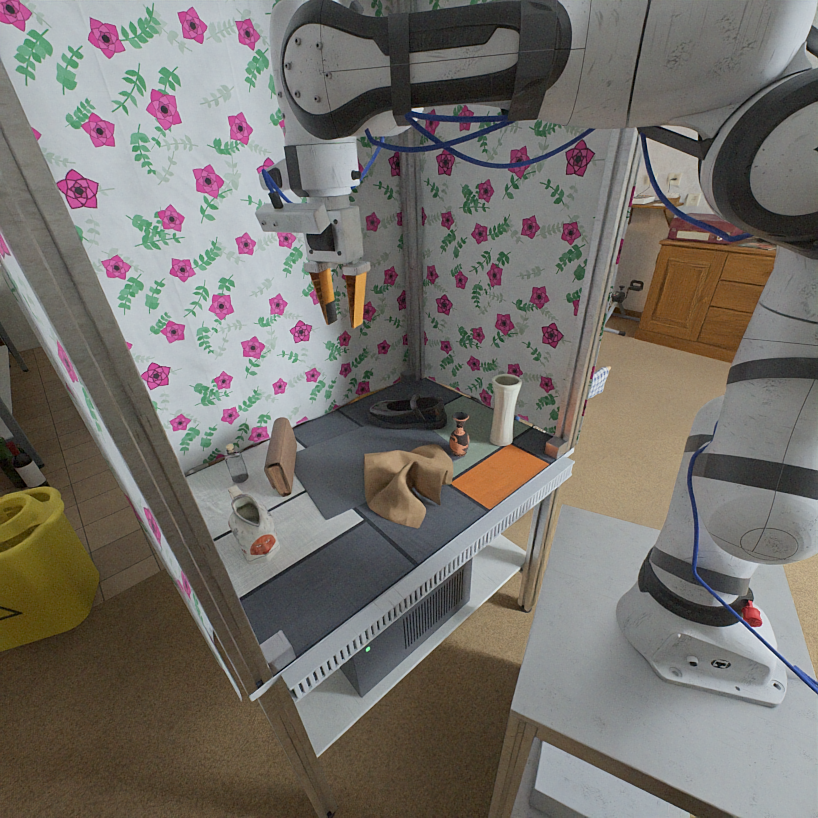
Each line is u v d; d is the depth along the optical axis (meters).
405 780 1.083
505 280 1.040
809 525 0.387
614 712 0.585
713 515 0.433
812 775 0.518
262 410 1.126
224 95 0.799
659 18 0.309
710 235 2.742
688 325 3.024
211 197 0.857
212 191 0.854
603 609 0.713
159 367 0.924
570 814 0.850
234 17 0.766
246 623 0.552
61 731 1.217
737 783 0.515
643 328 3.269
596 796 0.848
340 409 1.287
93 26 0.660
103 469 2.254
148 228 0.811
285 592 0.758
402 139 1.056
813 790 0.507
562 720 0.580
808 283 0.359
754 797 0.504
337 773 1.102
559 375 1.032
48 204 0.276
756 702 0.585
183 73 0.752
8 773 1.139
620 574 0.768
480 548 0.871
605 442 2.236
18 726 1.233
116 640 1.440
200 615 0.651
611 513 1.813
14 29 0.610
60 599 1.406
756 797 0.504
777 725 0.563
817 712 0.573
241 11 0.769
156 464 0.400
